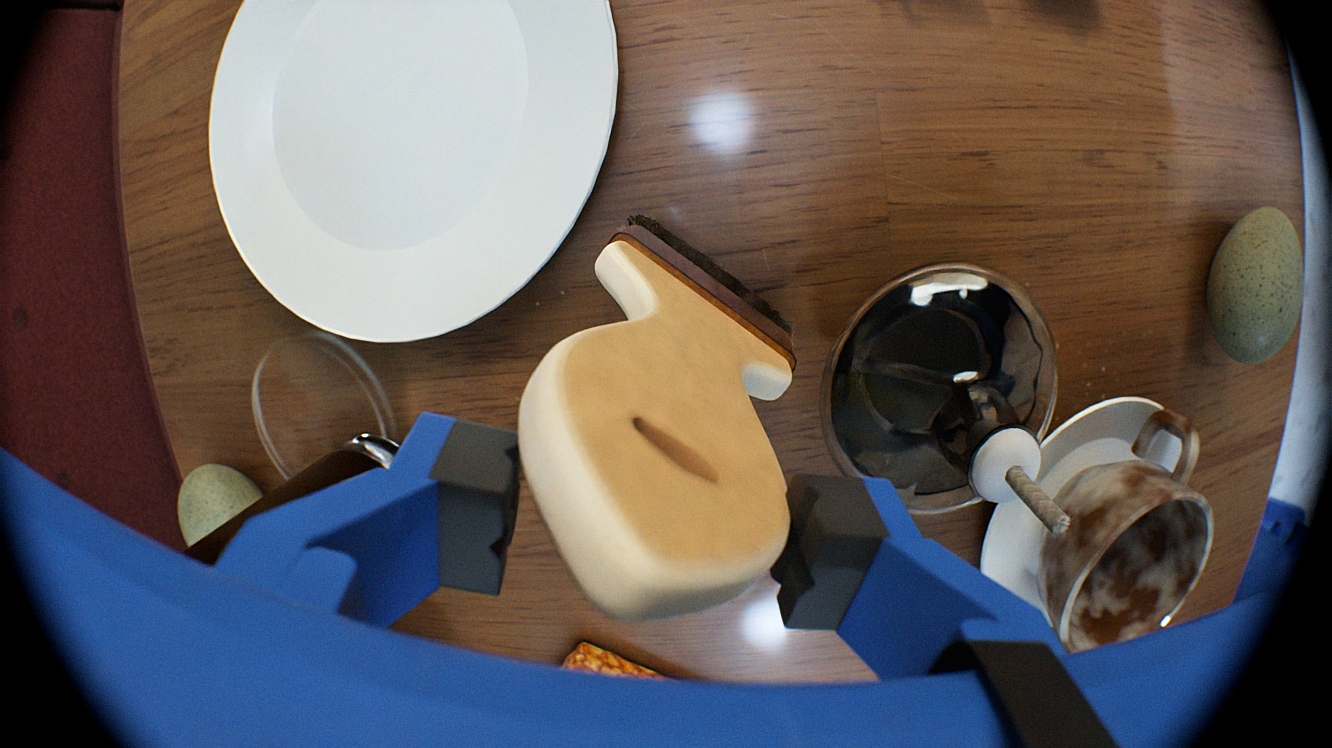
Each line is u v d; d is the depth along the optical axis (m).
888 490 0.085
